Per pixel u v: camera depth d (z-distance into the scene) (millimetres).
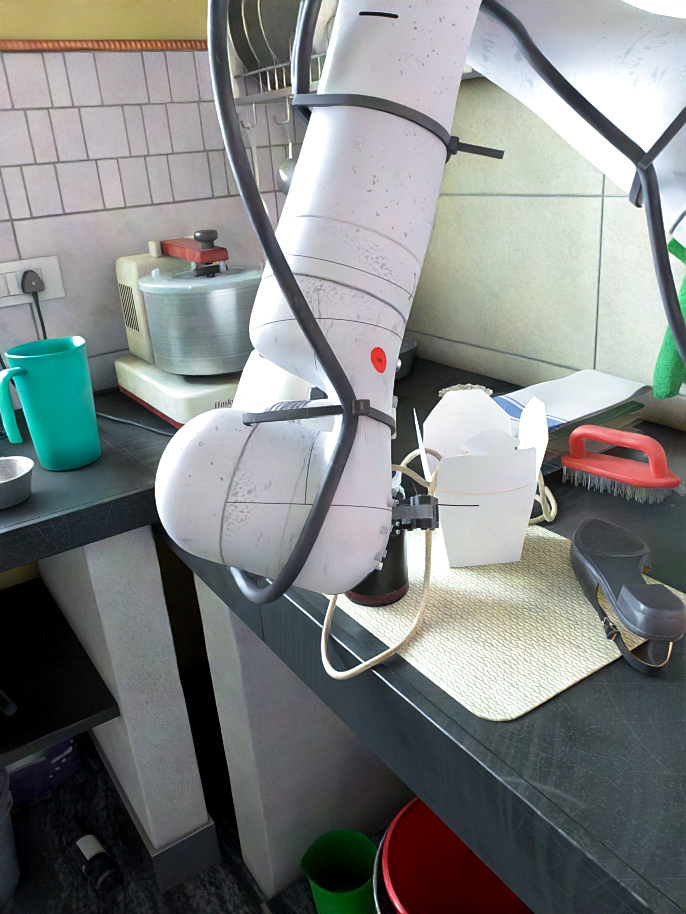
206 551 329
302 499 309
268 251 285
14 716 1321
